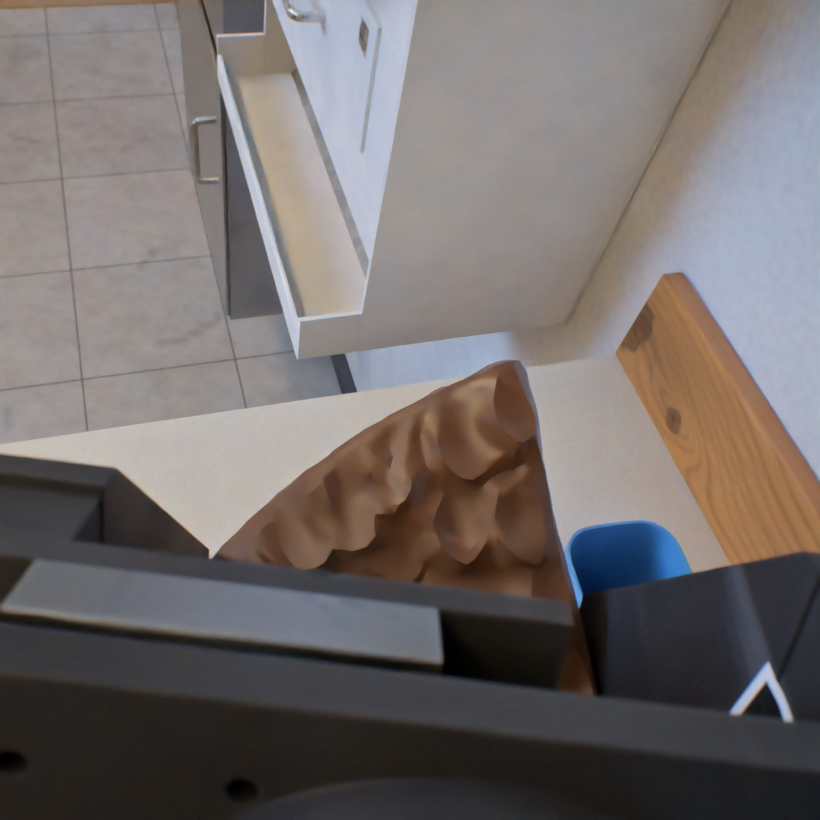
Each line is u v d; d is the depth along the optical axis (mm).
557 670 82
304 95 868
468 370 979
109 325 1692
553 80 500
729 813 67
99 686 66
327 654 73
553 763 66
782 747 67
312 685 68
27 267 1760
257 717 66
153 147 2021
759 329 504
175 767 69
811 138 444
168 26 2321
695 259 552
